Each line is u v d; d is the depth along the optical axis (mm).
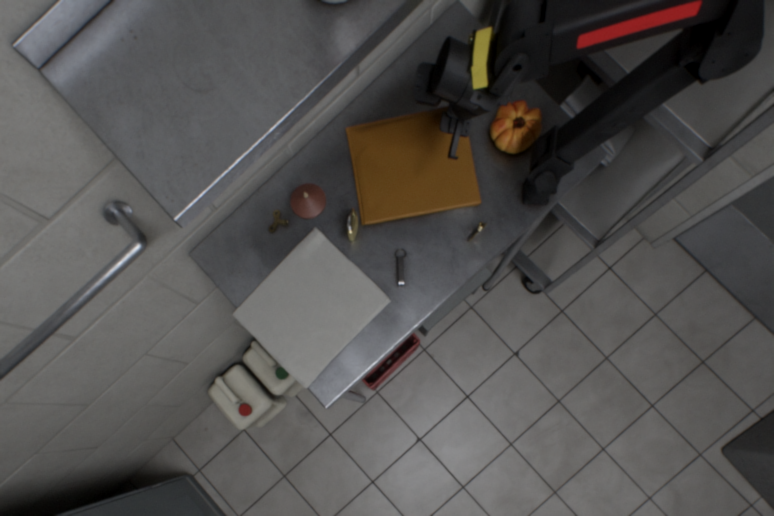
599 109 566
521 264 1492
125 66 435
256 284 810
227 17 430
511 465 1615
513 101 794
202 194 428
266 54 427
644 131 1111
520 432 1616
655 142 1108
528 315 1629
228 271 814
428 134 789
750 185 1187
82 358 864
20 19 404
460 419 1631
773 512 1557
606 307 1613
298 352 798
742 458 1484
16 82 441
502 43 468
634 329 1605
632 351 1602
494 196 790
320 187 809
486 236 788
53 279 661
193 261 873
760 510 1559
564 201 1116
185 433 1691
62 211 585
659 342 1598
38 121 481
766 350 1576
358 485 1645
